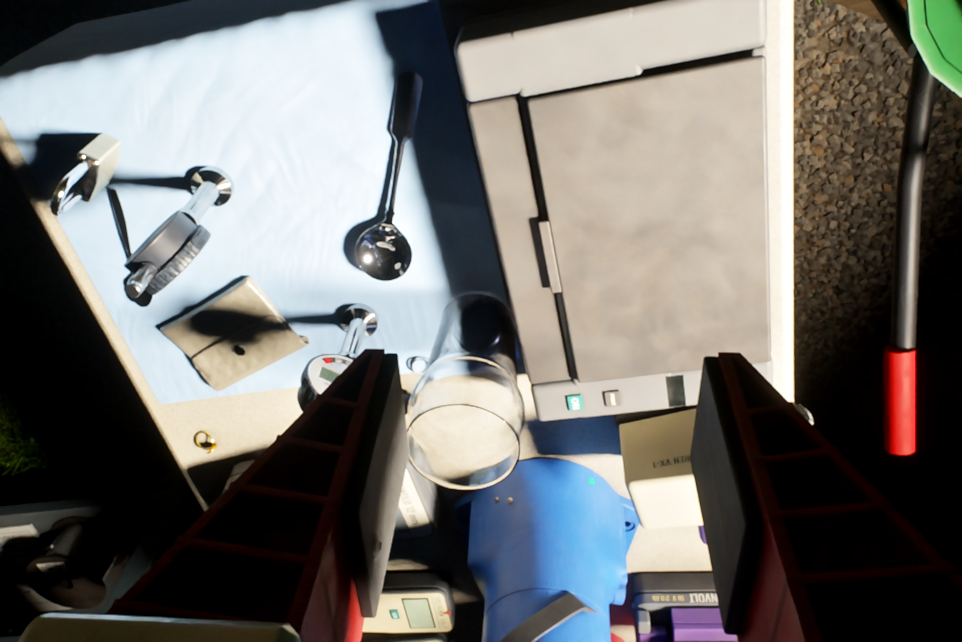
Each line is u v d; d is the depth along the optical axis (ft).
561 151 1.802
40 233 5.261
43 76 2.065
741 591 0.327
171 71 2.017
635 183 1.830
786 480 0.333
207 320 2.405
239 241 2.278
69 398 6.040
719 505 0.354
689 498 2.222
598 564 2.441
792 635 0.271
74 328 5.678
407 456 0.436
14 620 6.543
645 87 1.708
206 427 2.698
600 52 1.695
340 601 0.323
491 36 1.707
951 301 4.969
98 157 2.041
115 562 5.987
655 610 2.791
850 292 4.993
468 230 2.196
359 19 1.910
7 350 5.814
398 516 2.633
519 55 1.712
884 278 4.920
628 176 1.822
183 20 2.146
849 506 0.304
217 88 2.033
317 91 2.015
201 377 2.572
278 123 2.071
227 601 0.318
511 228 1.949
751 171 1.791
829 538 0.309
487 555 2.511
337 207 2.191
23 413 6.171
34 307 5.584
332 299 2.361
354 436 0.351
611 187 1.840
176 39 2.002
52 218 2.294
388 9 1.892
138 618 0.265
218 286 2.370
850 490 0.318
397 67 1.964
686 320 2.022
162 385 2.605
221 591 0.315
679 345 2.065
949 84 2.417
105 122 2.111
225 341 2.433
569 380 2.201
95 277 2.391
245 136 2.099
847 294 4.988
